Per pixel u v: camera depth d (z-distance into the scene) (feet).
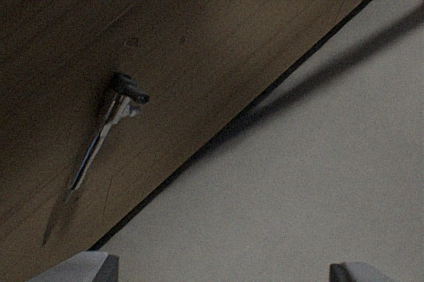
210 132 1.192
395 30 1.293
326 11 1.244
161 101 1.083
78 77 0.959
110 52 0.974
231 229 1.144
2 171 0.949
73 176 1.016
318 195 1.151
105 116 0.991
